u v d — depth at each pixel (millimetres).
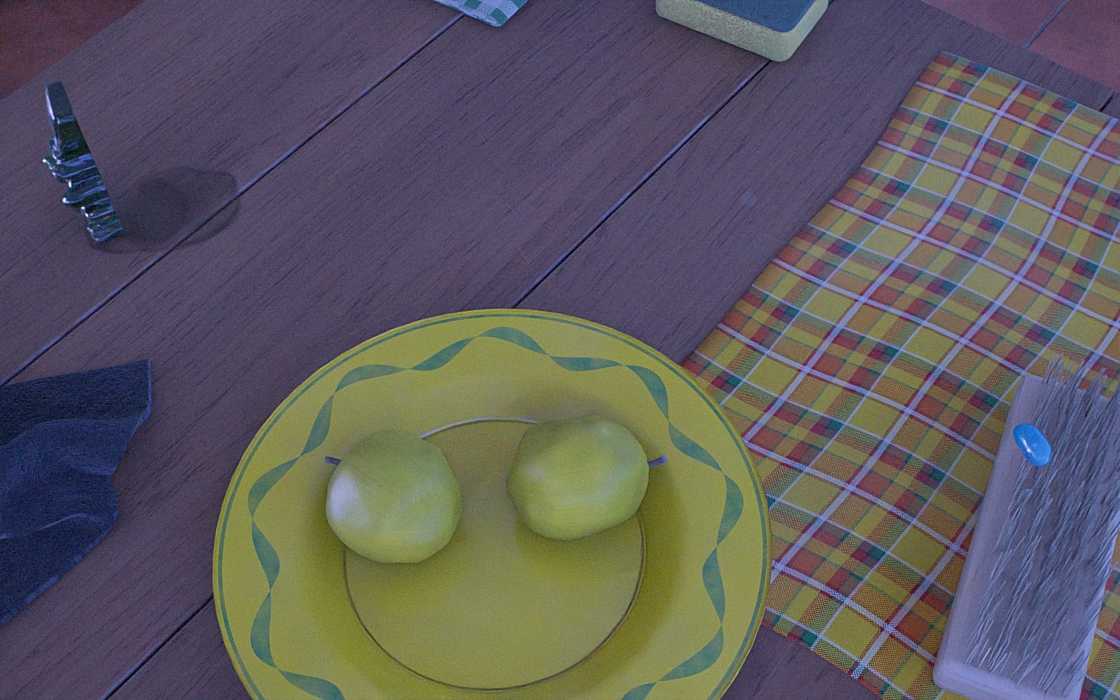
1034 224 763
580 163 806
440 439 689
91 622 645
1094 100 819
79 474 681
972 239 759
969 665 589
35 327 751
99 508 663
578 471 616
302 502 657
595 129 822
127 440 676
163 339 742
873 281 744
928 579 639
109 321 751
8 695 625
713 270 754
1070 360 708
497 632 627
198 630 641
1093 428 656
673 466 659
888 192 781
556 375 693
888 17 869
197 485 687
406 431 688
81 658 635
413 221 785
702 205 783
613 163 805
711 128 818
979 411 692
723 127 818
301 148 823
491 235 776
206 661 631
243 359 732
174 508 680
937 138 804
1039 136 802
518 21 882
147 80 863
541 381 692
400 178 805
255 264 771
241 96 851
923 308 732
